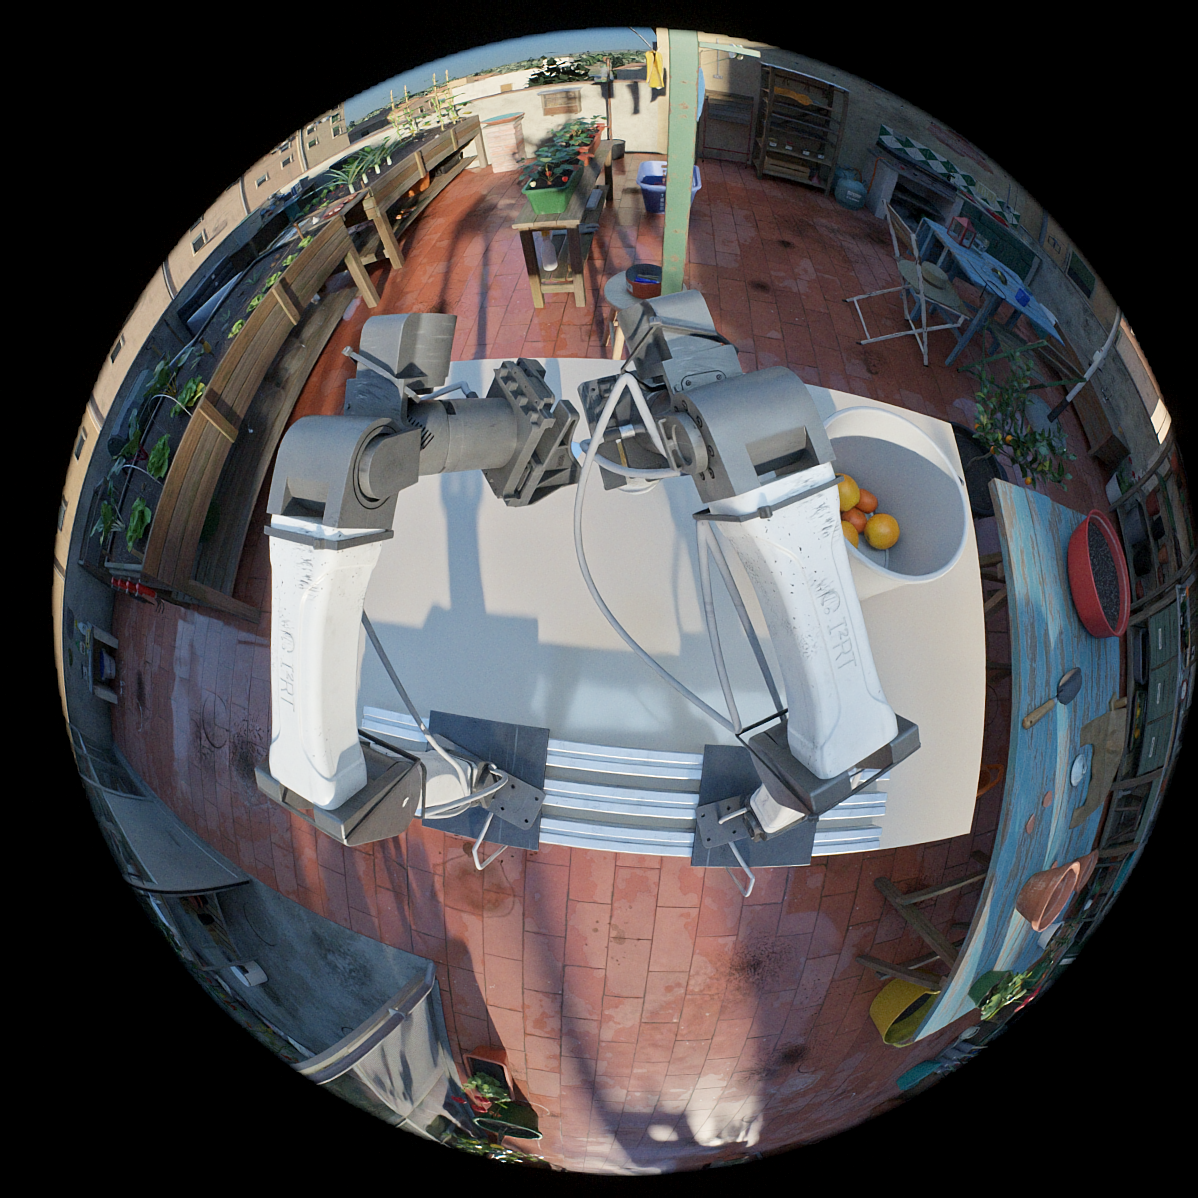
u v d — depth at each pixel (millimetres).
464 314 1991
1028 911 539
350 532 230
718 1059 1143
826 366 1879
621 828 679
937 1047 896
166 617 1630
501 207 2314
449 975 1272
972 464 1430
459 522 846
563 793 700
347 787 262
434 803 451
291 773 241
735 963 1294
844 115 1284
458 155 2298
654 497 852
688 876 1392
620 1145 826
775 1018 1202
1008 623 1576
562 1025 1218
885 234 2305
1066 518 886
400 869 1388
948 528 623
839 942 1291
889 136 1448
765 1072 1089
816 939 1302
